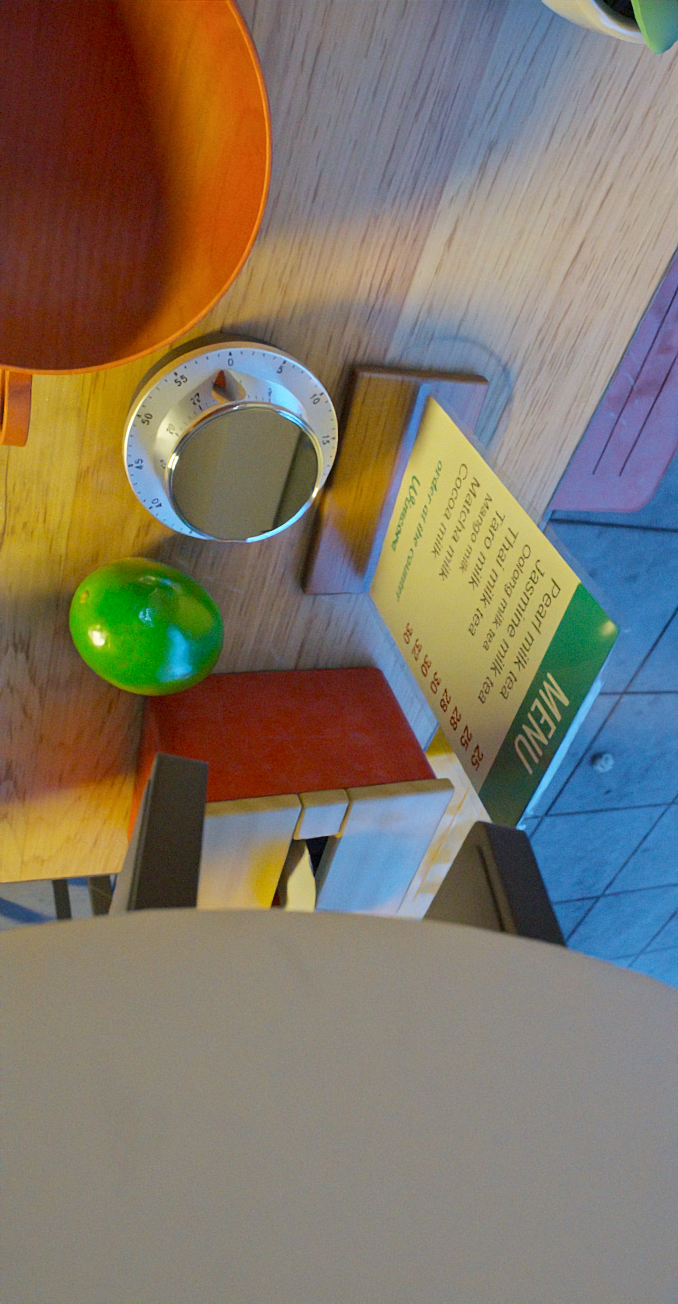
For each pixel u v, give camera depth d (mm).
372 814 405
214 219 270
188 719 408
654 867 2525
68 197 273
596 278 362
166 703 413
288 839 396
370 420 362
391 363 357
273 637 436
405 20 278
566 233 345
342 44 277
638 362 744
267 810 378
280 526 340
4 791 445
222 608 413
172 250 278
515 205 330
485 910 71
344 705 441
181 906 57
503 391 384
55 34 246
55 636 392
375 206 314
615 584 1637
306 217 309
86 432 334
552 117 313
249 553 397
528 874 72
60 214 275
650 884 2595
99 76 255
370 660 470
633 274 367
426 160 309
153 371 318
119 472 350
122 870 73
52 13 243
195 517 325
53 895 1699
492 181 322
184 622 349
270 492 328
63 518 355
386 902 463
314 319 334
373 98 290
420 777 417
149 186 275
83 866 505
